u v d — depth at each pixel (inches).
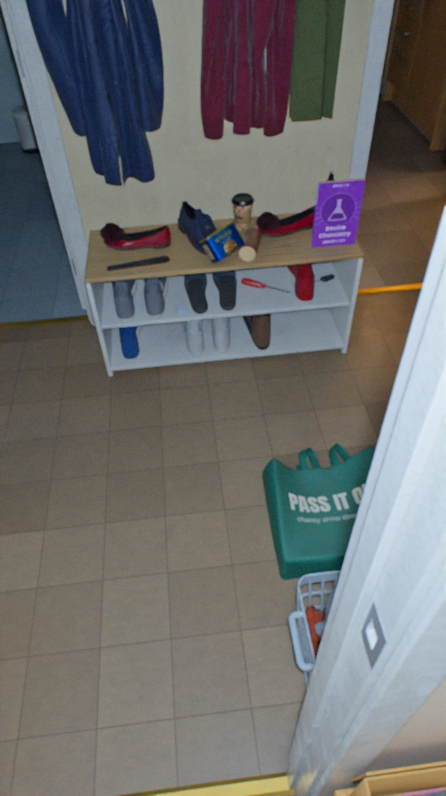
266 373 84.52
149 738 50.96
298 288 79.22
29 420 79.35
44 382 84.79
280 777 48.39
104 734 51.31
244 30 61.53
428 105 137.50
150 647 56.65
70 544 65.22
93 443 75.94
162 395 81.97
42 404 81.51
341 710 25.12
